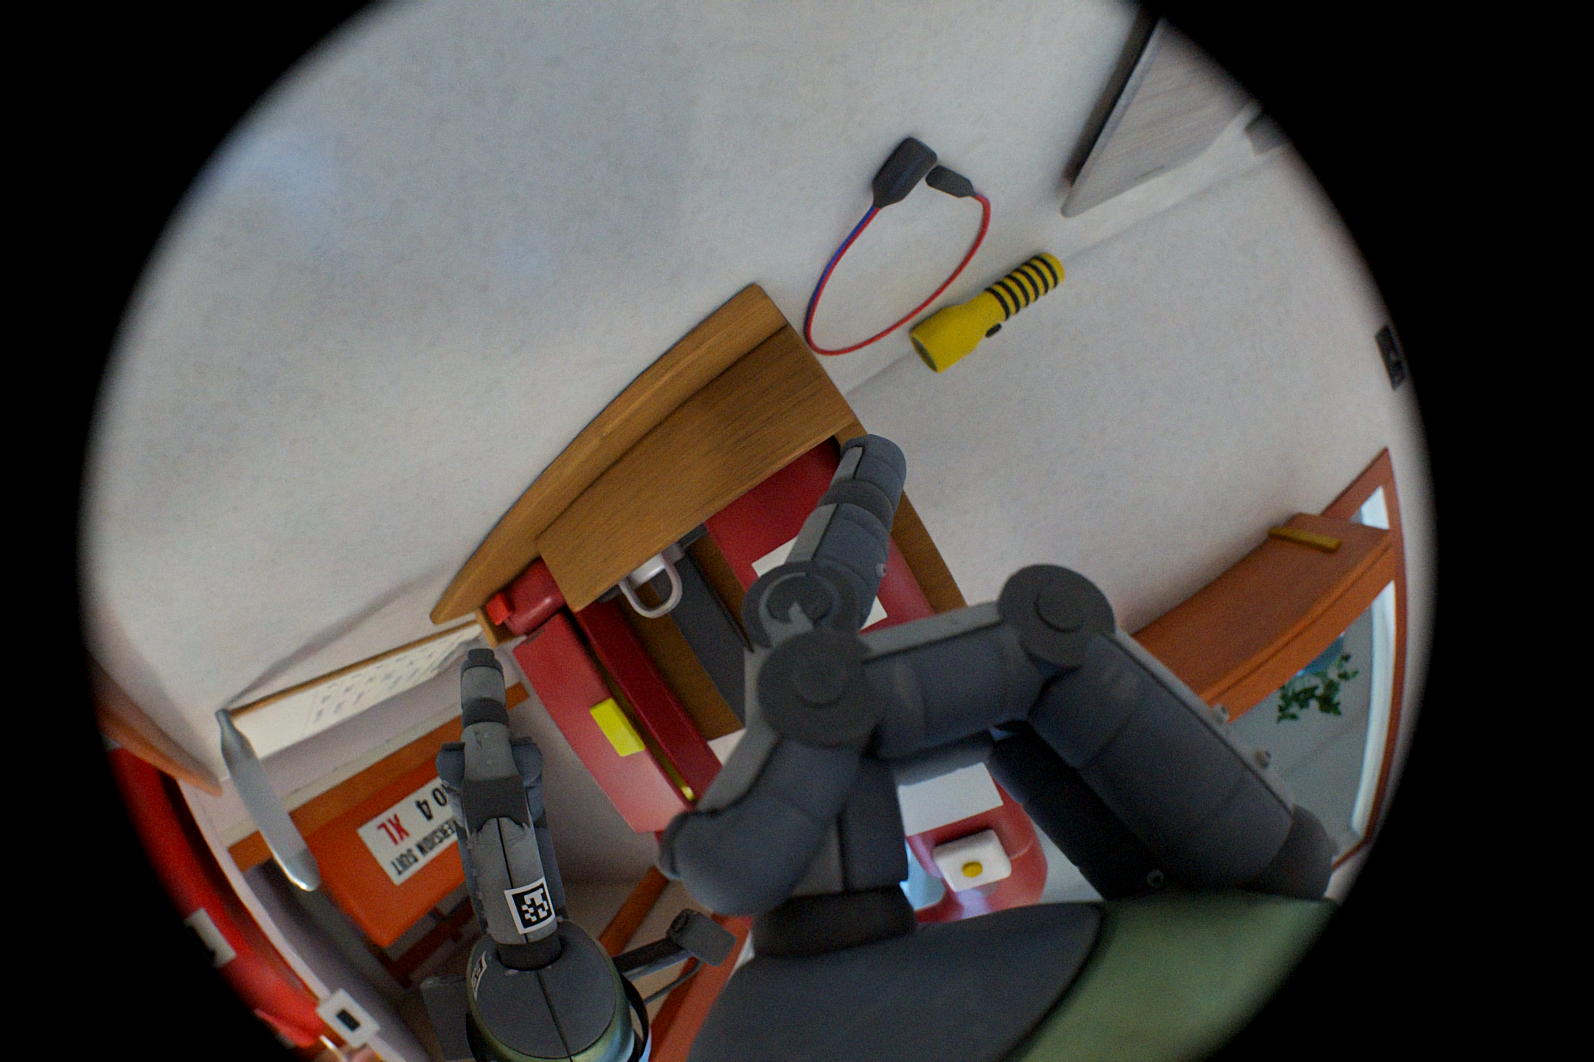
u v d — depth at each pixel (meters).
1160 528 0.340
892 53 0.062
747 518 0.227
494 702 0.130
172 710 0.087
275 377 0.057
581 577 0.250
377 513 0.137
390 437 0.109
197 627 0.082
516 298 0.097
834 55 0.060
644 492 0.223
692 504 0.216
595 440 0.193
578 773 0.709
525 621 0.306
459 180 0.054
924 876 1.202
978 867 0.203
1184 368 0.293
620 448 0.215
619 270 0.111
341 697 0.280
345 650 0.221
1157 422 0.320
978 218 0.175
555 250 0.089
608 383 0.172
